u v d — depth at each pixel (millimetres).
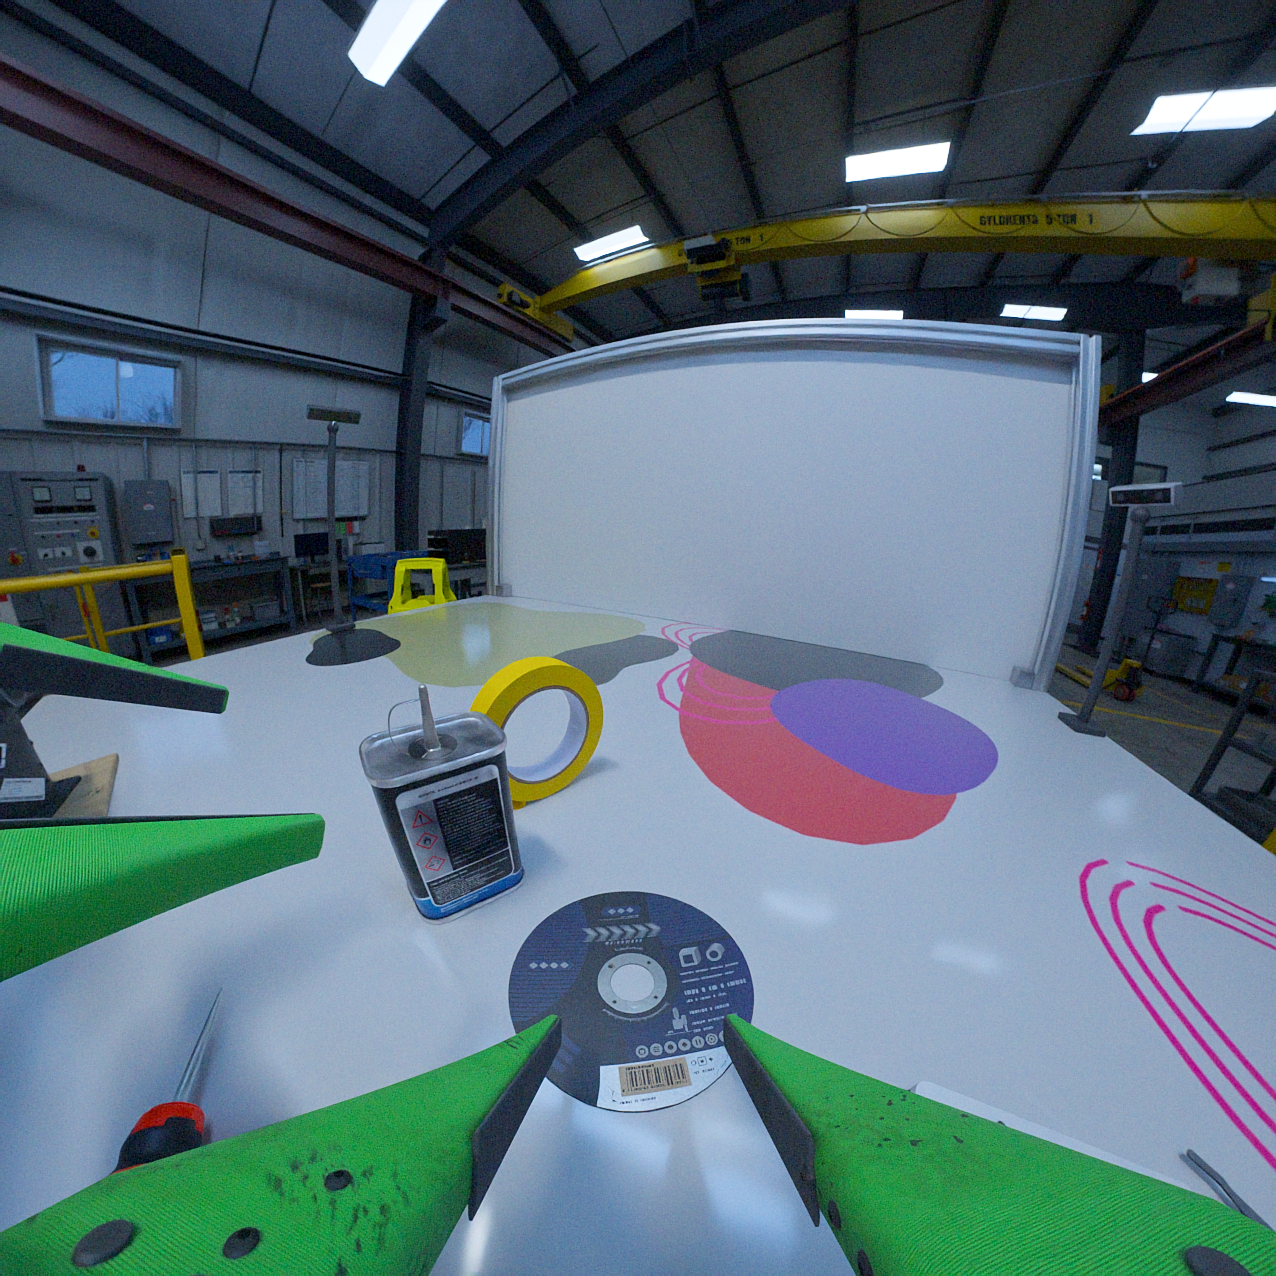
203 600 2894
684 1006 132
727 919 184
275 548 3603
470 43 1552
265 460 3213
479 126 2474
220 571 2633
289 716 356
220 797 208
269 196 1762
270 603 3222
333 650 596
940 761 329
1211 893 101
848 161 2379
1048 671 497
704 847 245
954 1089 74
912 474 602
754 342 673
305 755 293
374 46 1169
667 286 6496
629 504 928
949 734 385
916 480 601
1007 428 475
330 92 1637
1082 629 4924
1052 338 359
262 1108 60
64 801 135
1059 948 113
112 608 1863
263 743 294
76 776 156
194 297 1972
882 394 587
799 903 191
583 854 236
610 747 376
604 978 147
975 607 590
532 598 1151
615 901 197
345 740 332
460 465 5969
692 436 810
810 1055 54
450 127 2406
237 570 2794
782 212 4007
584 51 1767
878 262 4690
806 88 1988
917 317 5256
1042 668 504
